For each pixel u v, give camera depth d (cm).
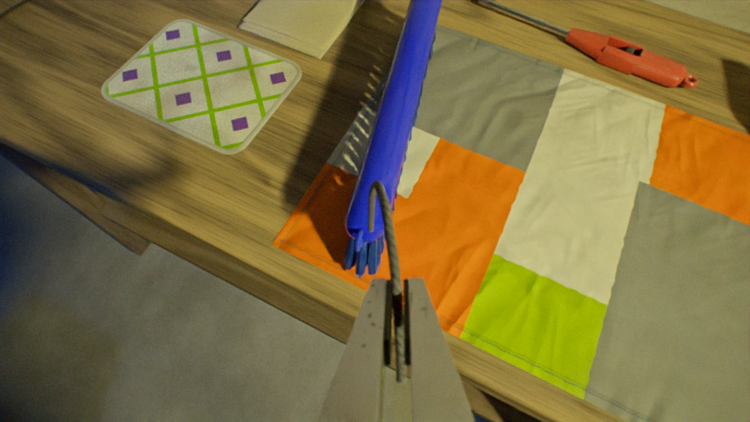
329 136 44.8
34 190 130.6
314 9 52.9
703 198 42.5
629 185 42.9
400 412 105.2
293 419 103.8
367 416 10.0
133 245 117.0
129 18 52.2
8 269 118.9
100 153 43.0
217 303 116.3
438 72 49.4
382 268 38.2
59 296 115.9
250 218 40.2
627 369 34.8
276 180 42.2
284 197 41.3
